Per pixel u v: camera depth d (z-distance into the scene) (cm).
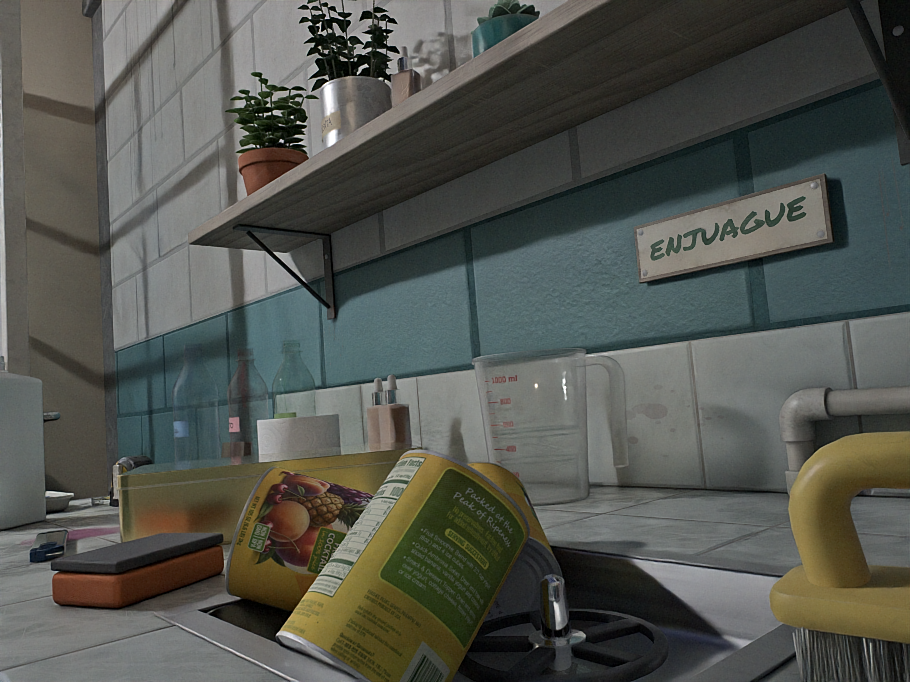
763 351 66.9
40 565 58.7
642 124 78.1
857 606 21.6
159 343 190.5
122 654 33.6
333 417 102.1
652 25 62.3
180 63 179.6
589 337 83.5
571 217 85.5
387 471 65.8
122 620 39.6
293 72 136.4
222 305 160.6
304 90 120.2
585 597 47.3
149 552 44.4
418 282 107.5
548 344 88.2
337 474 64.6
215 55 163.5
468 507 32.3
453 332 101.5
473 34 77.7
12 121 139.8
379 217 115.3
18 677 31.5
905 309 59.2
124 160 212.8
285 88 119.8
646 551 45.5
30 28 229.7
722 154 71.2
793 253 66.0
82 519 88.2
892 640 21.0
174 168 182.3
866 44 53.6
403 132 82.0
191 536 49.4
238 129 154.2
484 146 88.5
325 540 38.6
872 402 57.1
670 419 74.2
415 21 108.0
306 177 94.8
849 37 62.3
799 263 65.6
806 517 23.5
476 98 74.4
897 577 23.6
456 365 101.1
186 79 176.8
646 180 77.8
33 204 224.2
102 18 229.7
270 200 103.5
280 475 41.4
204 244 125.7
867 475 22.5
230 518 61.8
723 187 71.1
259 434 100.9
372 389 114.6
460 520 31.9
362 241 118.6
